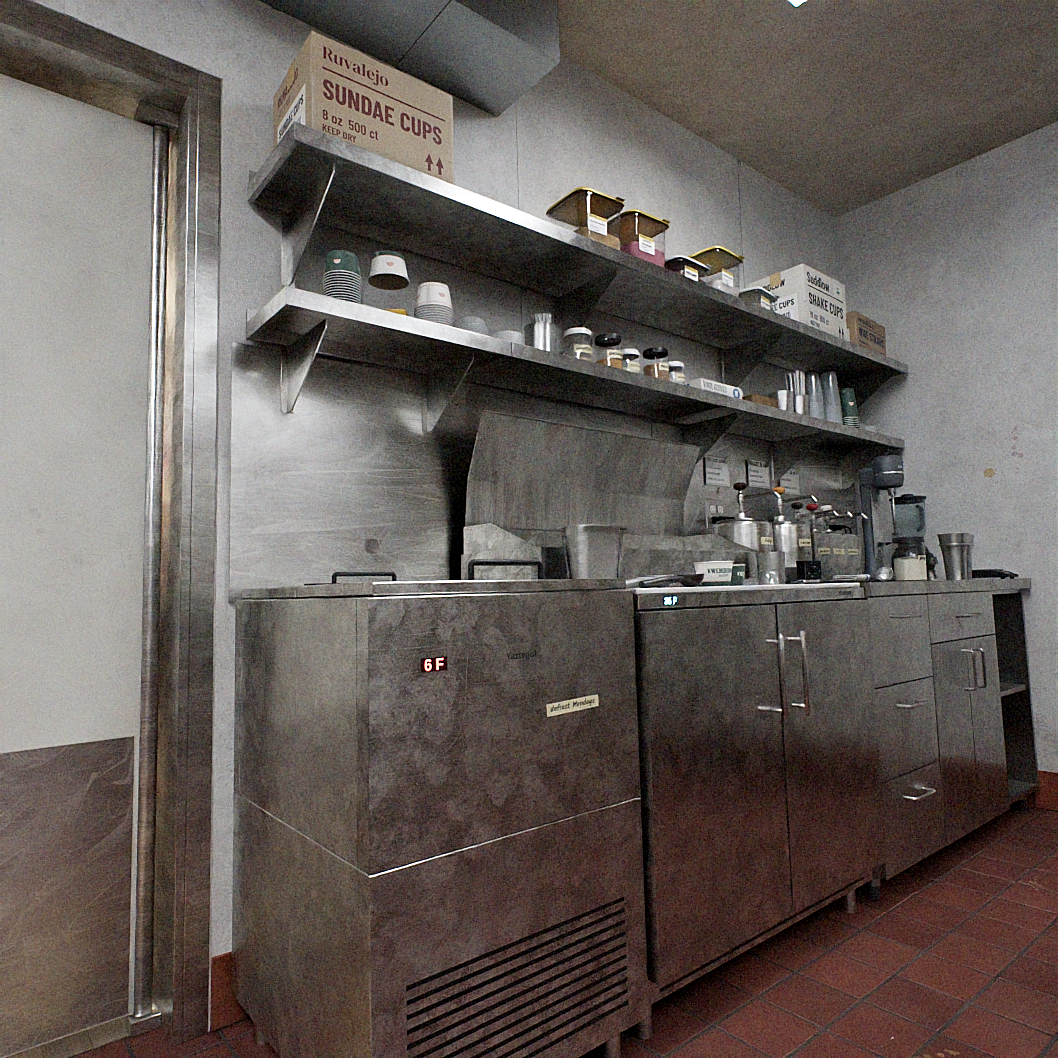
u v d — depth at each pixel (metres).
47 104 1.587
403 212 1.864
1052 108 2.837
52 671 1.503
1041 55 2.548
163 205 1.712
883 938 1.863
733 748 1.609
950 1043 1.431
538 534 2.152
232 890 1.543
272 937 1.356
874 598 2.101
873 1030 1.479
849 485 3.385
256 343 1.725
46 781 1.479
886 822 2.031
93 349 1.601
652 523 2.474
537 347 2.033
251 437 1.687
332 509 1.798
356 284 1.682
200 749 1.566
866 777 1.965
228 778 1.601
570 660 1.353
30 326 1.531
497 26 1.906
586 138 2.523
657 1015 1.551
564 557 1.768
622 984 1.364
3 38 1.493
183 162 1.689
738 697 1.637
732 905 1.559
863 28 2.403
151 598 1.623
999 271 3.060
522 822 1.251
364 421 1.874
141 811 1.577
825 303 2.900
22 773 1.455
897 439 3.252
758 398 2.686
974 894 2.107
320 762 1.217
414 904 1.109
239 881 1.511
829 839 1.823
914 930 1.899
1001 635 2.975
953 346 3.190
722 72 2.591
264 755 1.424
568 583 1.375
